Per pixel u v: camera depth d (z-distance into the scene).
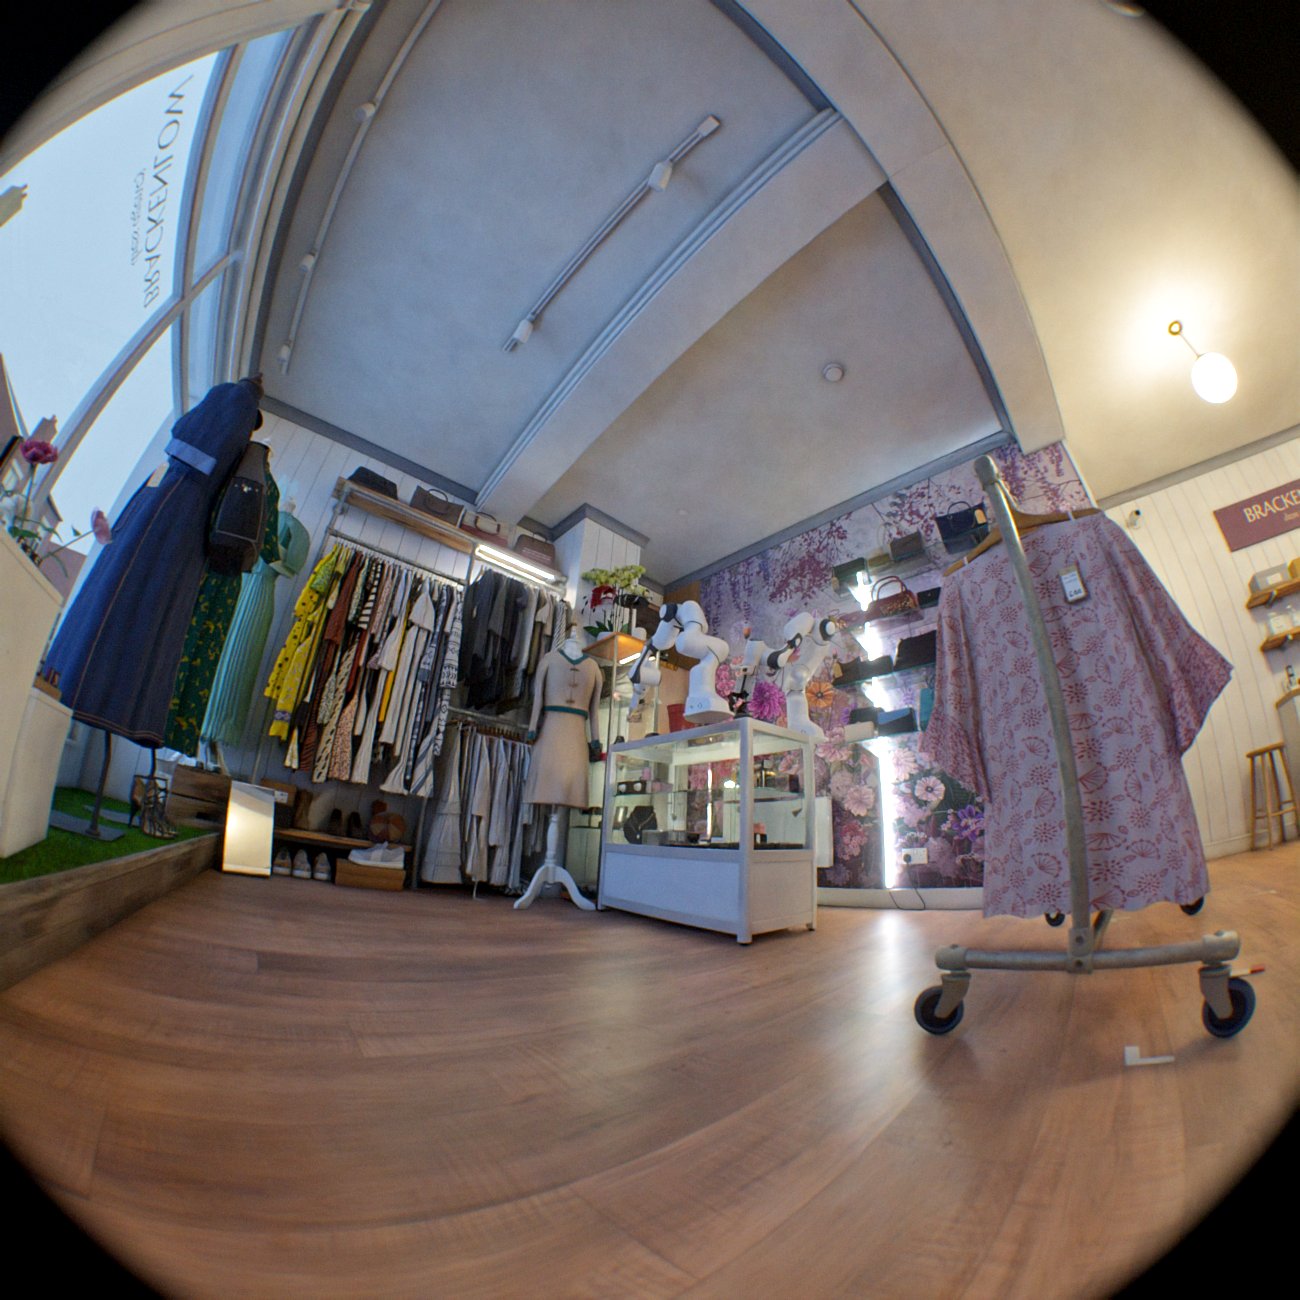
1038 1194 0.205
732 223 1.607
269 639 2.420
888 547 2.903
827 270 1.876
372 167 1.429
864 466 3.072
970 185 1.212
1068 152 1.017
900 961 1.252
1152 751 0.612
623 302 2.148
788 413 2.736
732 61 1.082
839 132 1.190
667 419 2.867
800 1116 0.476
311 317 2.115
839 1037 0.739
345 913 1.453
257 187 1.173
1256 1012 0.271
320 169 1.382
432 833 2.379
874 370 2.362
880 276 1.851
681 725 2.364
